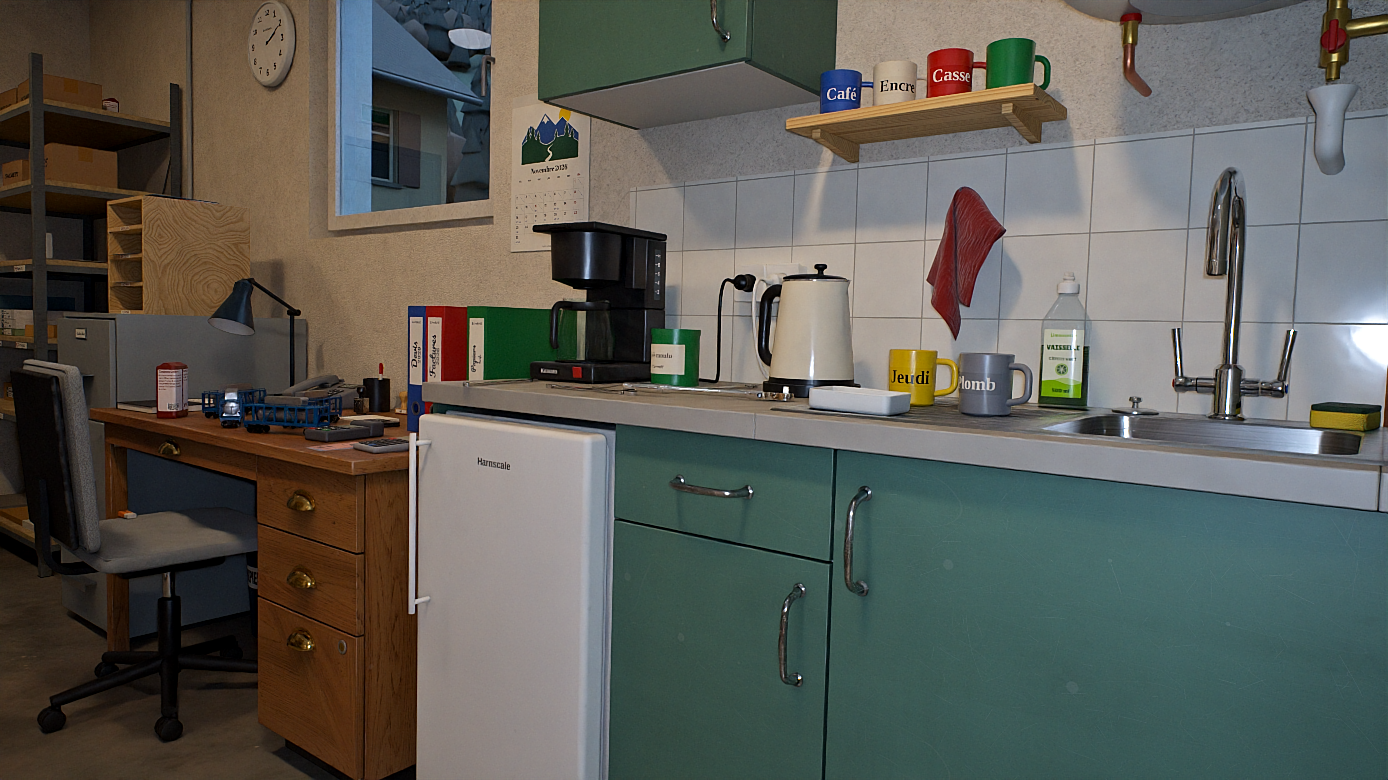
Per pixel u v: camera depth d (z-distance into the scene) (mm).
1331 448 1206
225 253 2961
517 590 1524
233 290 2715
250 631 2866
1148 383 1470
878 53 1760
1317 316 1326
